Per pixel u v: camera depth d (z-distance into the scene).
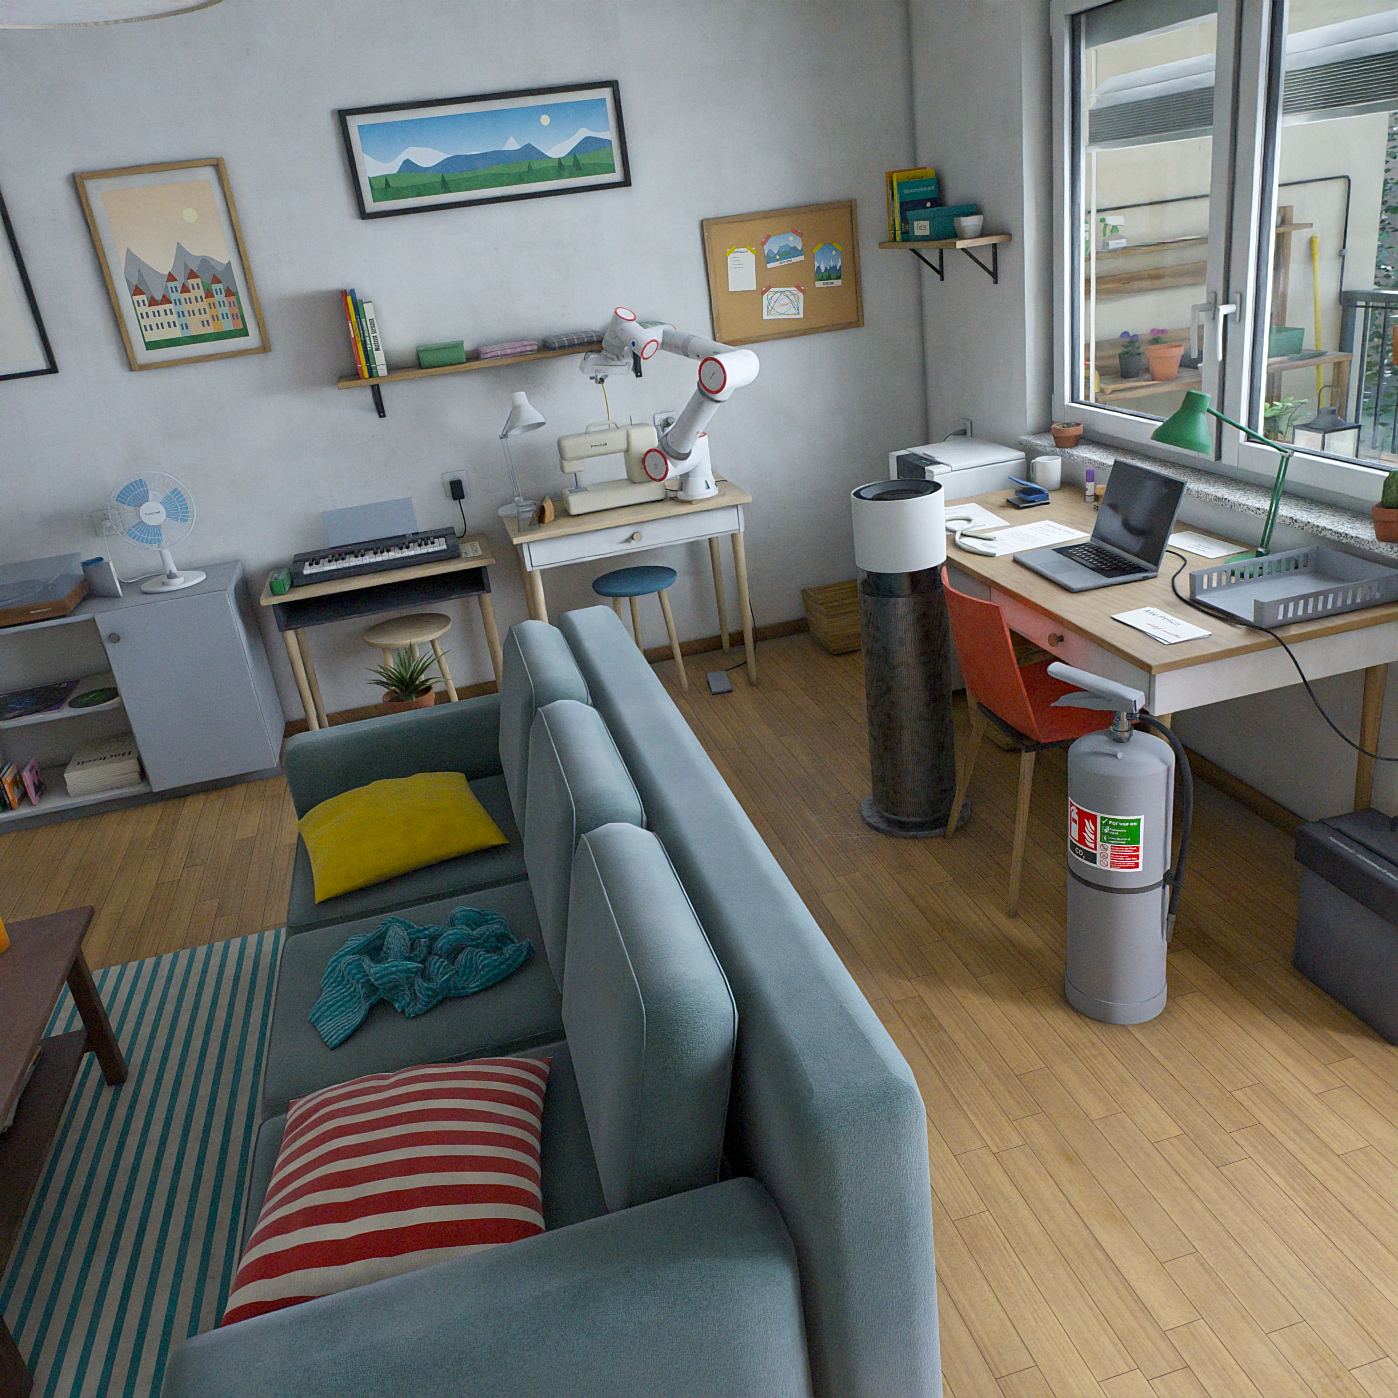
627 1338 1.313
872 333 4.612
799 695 4.352
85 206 3.801
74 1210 2.357
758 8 4.110
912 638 3.118
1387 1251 1.921
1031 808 3.382
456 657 4.649
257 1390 1.256
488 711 2.986
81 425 4.037
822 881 3.158
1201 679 2.461
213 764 4.109
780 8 4.128
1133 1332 1.843
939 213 3.976
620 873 1.692
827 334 4.569
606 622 2.929
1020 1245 2.017
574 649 2.801
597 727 2.236
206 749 4.085
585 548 4.128
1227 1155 2.142
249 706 4.070
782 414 4.635
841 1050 1.368
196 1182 2.388
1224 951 2.681
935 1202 2.124
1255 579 2.725
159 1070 2.741
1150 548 2.887
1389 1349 1.767
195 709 4.028
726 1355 1.361
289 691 4.531
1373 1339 1.785
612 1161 1.508
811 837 3.381
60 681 4.276
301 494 4.293
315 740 2.923
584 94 4.060
